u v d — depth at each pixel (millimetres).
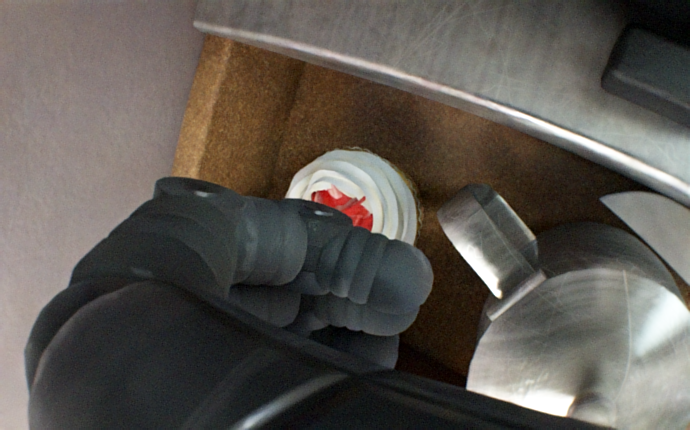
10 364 164
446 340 247
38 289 169
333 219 77
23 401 175
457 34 126
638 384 124
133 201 205
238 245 67
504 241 151
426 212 241
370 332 93
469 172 229
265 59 221
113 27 155
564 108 117
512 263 151
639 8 102
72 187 169
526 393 141
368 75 176
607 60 110
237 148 232
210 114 204
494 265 153
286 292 88
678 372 119
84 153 169
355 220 206
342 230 76
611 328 127
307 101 259
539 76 119
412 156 240
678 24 98
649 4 85
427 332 251
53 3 126
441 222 162
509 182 221
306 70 257
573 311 133
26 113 136
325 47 144
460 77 128
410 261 74
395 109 239
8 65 121
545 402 138
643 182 164
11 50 120
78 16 138
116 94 171
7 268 151
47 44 132
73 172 167
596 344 129
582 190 206
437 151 234
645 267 136
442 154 233
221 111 209
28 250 158
